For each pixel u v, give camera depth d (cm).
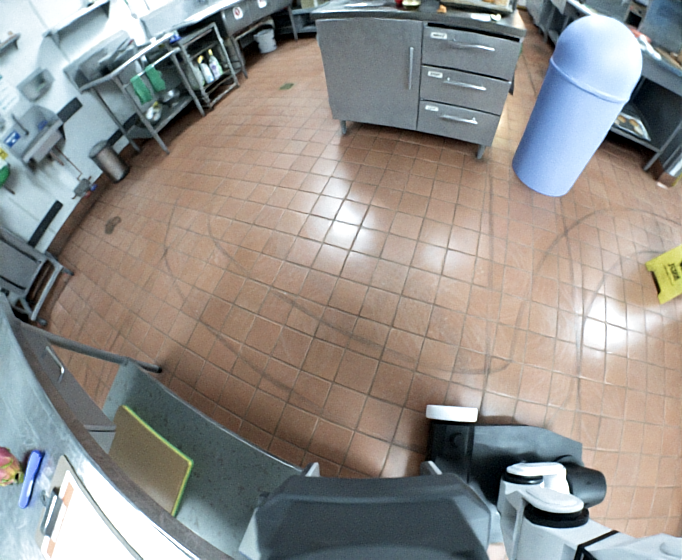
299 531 7.6
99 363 120.1
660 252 122.9
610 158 165.3
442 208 150.0
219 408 108.1
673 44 94.8
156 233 162.8
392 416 103.1
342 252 141.6
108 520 19.4
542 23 304.8
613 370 97.7
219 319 129.3
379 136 185.3
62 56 115.3
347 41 120.3
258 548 9.0
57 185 155.9
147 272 147.7
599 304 114.2
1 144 96.1
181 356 121.0
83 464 23.1
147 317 132.7
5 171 96.2
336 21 111.0
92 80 138.4
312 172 172.4
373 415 103.9
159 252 154.4
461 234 140.9
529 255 131.6
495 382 104.8
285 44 320.4
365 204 155.7
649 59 93.0
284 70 265.8
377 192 159.1
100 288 146.1
